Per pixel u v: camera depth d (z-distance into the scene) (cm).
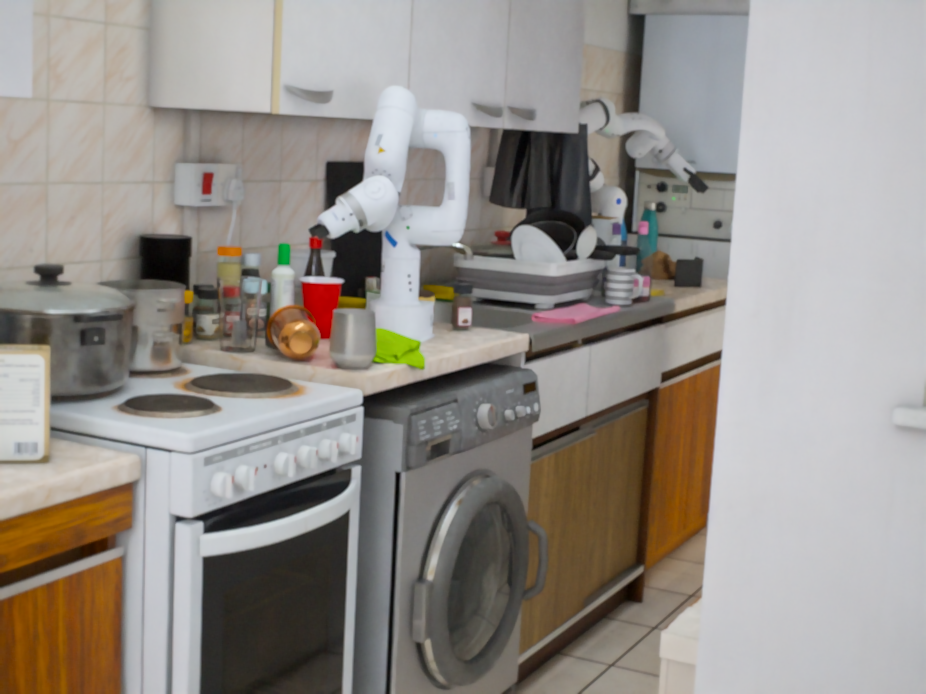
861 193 163.8
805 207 166.9
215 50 271.1
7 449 200.5
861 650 169.7
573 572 363.6
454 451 278.1
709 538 177.0
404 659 272.2
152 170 283.4
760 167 168.8
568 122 391.6
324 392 246.5
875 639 168.8
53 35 254.2
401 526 265.1
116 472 206.0
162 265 275.9
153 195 284.6
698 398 458.0
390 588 267.5
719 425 174.8
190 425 214.1
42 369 200.0
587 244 385.4
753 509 174.0
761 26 166.9
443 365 279.2
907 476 164.9
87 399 229.4
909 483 164.9
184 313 280.1
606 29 493.4
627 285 385.9
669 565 456.9
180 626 212.9
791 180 167.3
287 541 234.4
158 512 212.1
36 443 201.5
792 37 165.4
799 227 167.5
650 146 464.7
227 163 302.6
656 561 457.7
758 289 170.6
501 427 296.2
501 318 360.8
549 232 404.2
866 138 162.8
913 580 165.9
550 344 324.6
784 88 166.5
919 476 164.3
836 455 168.5
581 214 408.5
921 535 164.9
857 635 169.7
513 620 305.8
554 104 381.5
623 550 404.8
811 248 167.1
